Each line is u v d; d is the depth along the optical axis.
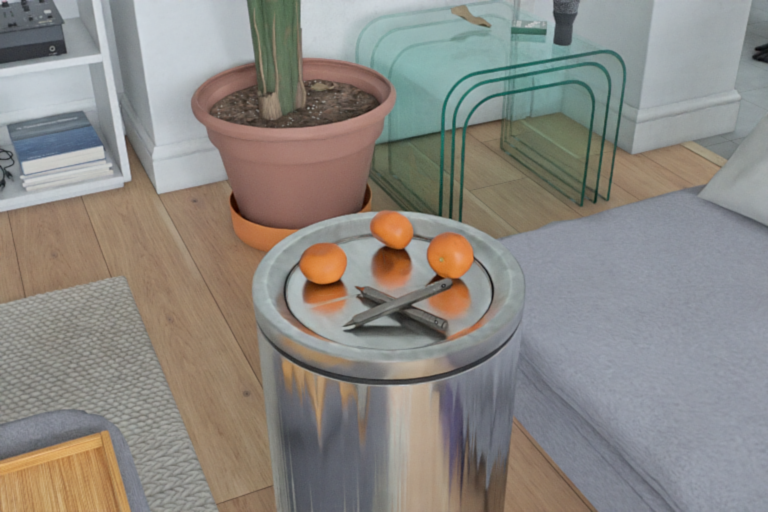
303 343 0.865
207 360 1.813
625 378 1.054
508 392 0.963
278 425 0.972
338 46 2.489
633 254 1.282
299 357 0.876
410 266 1.015
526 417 1.248
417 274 1.000
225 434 1.625
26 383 1.741
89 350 1.834
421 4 2.539
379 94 2.185
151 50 2.264
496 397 0.935
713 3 2.521
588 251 1.298
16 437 1.020
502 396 0.948
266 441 1.608
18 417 1.653
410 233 1.020
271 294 0.944
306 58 2.324
